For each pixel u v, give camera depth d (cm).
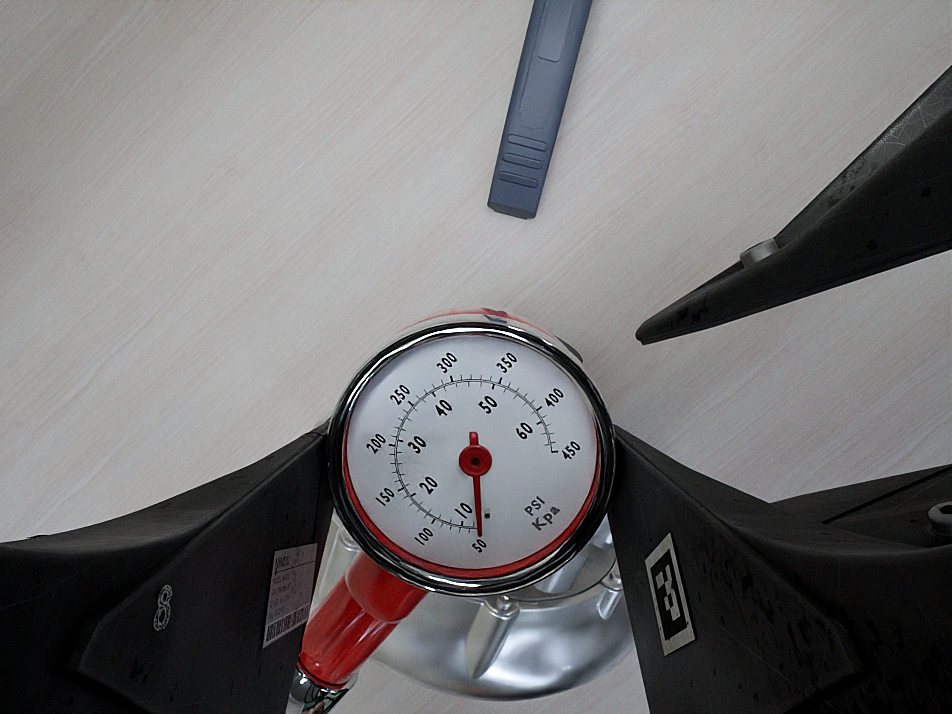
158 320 37.7
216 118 36.1
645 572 11.5
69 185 36.9
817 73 34.3
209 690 8.1
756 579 7.3
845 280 7.5
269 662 10.4
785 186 35.2
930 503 10.0
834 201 10.4
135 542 6.6
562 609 23.5
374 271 36.8
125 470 39.1
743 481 37.5
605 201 35.7
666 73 34.7
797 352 36.3
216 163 36.4
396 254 36.6
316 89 35.6
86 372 38.4
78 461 39.1
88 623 5.7
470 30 34.8
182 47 35.6
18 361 38.5
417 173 36.0
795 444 37.0
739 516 8.4
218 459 38.7
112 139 36.5
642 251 36.0
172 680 7.1
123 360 38.2
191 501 8.8
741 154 35.1
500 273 36.5
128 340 38.0
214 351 37.8
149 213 36.9
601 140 35.3
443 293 36.8
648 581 11.3
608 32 34.5
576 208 35.8
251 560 9.4
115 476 39.2
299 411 38.1
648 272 36.1
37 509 39.7
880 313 35.9
